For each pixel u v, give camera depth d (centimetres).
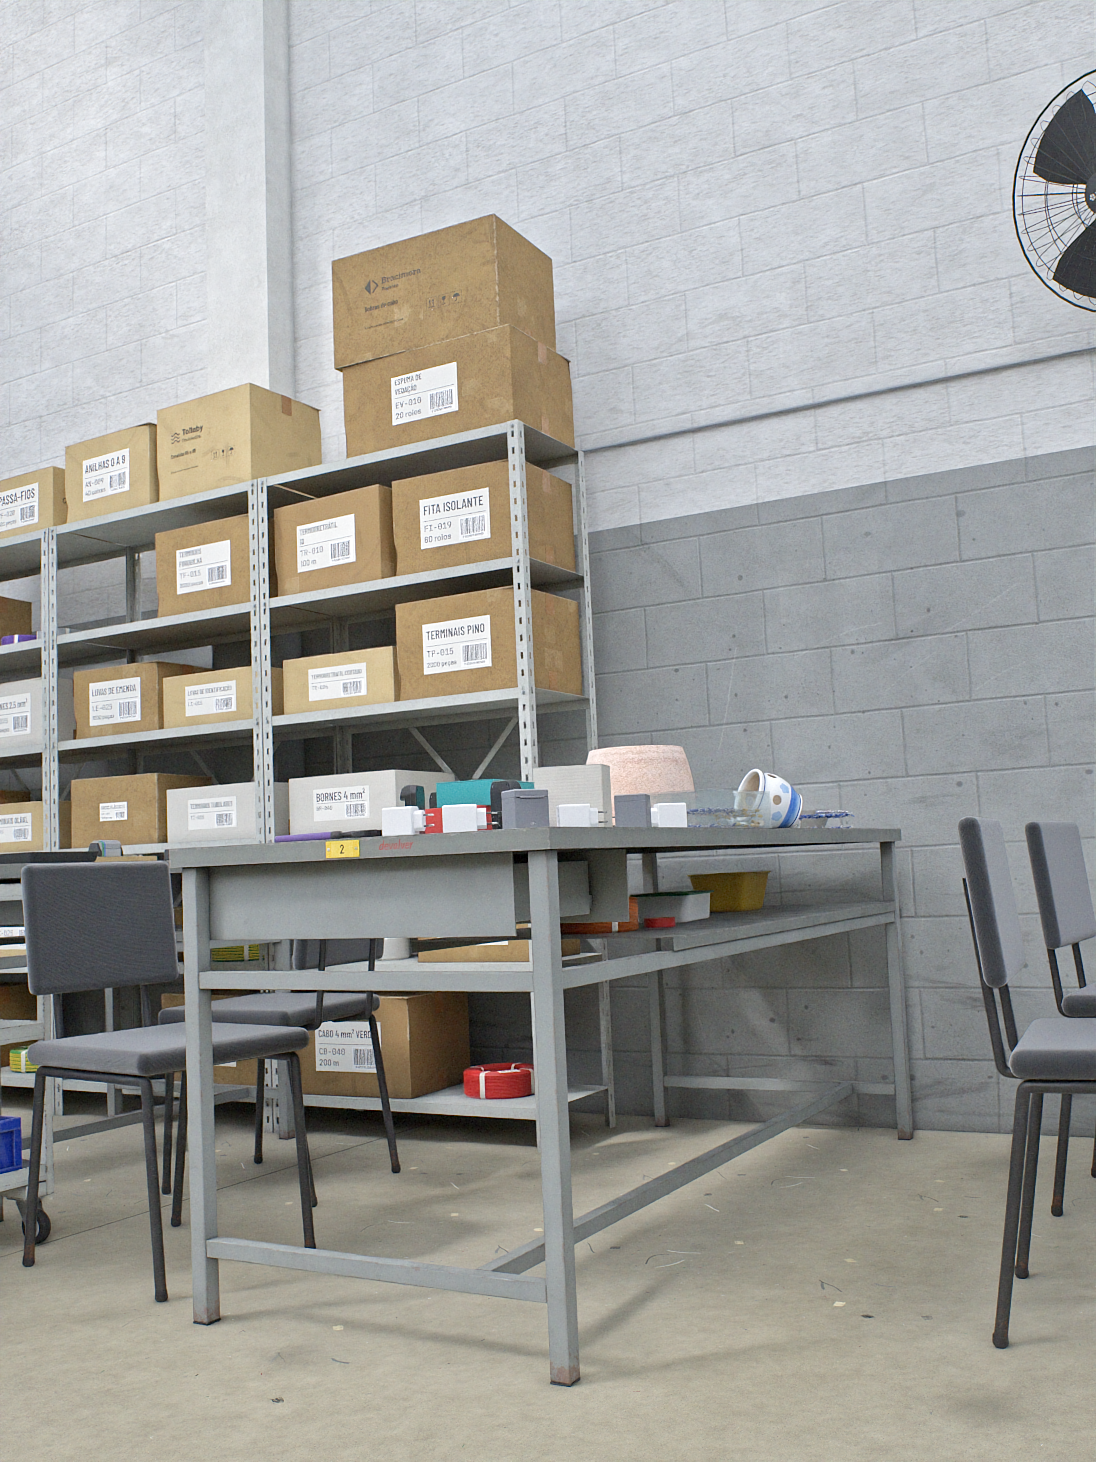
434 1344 229.9
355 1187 349.6
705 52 444.6
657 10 454.4
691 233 443.1
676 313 443.9
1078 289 360.0
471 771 471.2
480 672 405.3
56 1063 279.3
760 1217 302.9
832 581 412.7
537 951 215.6
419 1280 222.8
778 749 417.8
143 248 566.7
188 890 252.3
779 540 421.8
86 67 592.3
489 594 405.5
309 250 522.1
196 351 547.7
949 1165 343.6
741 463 429.6
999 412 391.4
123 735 472.7
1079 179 354.0
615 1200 262.8
